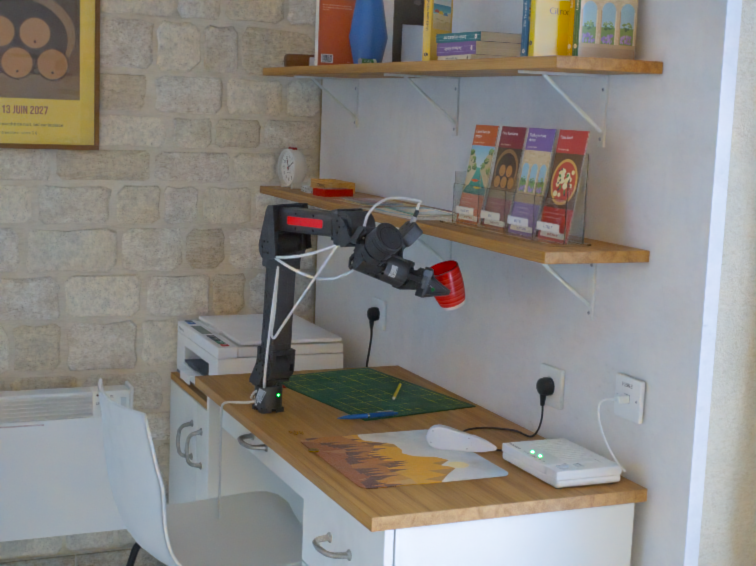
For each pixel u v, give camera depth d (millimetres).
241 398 2813
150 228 3610
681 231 2167
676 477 2194
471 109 2872
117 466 2585
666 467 2220
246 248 3726
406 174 3207
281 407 2701
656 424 2245
